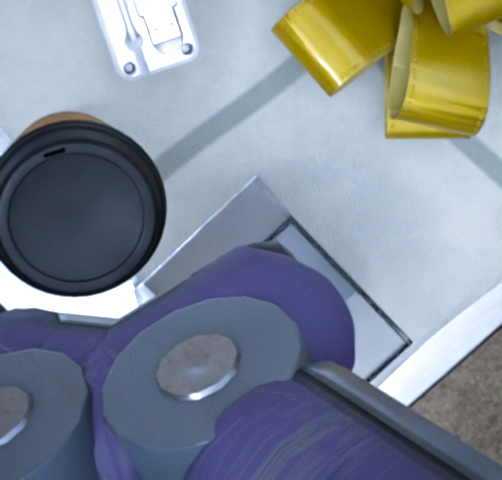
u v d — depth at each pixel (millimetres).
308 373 104
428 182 559
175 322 115
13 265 426
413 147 553
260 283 116
